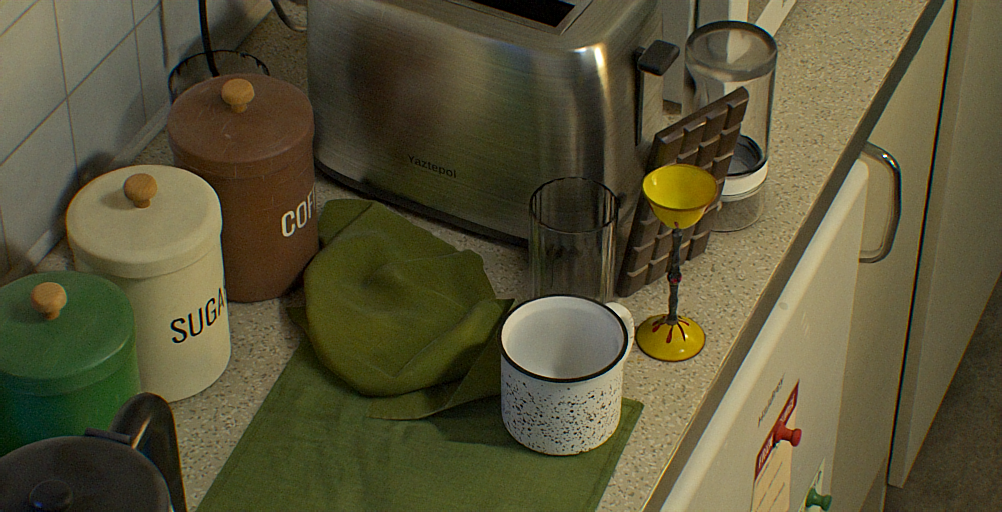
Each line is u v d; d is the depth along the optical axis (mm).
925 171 2542
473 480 1723
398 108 1883
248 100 1796
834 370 2206
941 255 2681
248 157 1777
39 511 1374
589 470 1732
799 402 2096
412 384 1779
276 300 1869
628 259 1841
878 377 2621
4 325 1633
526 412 1720
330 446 1749
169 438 1523
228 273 1848
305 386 1795
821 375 2155
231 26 2102
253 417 1773
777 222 1941
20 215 1860
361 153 1932
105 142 1952
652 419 1772
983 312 3231
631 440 1756
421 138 1889
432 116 1870
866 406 2601
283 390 1792
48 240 1903
